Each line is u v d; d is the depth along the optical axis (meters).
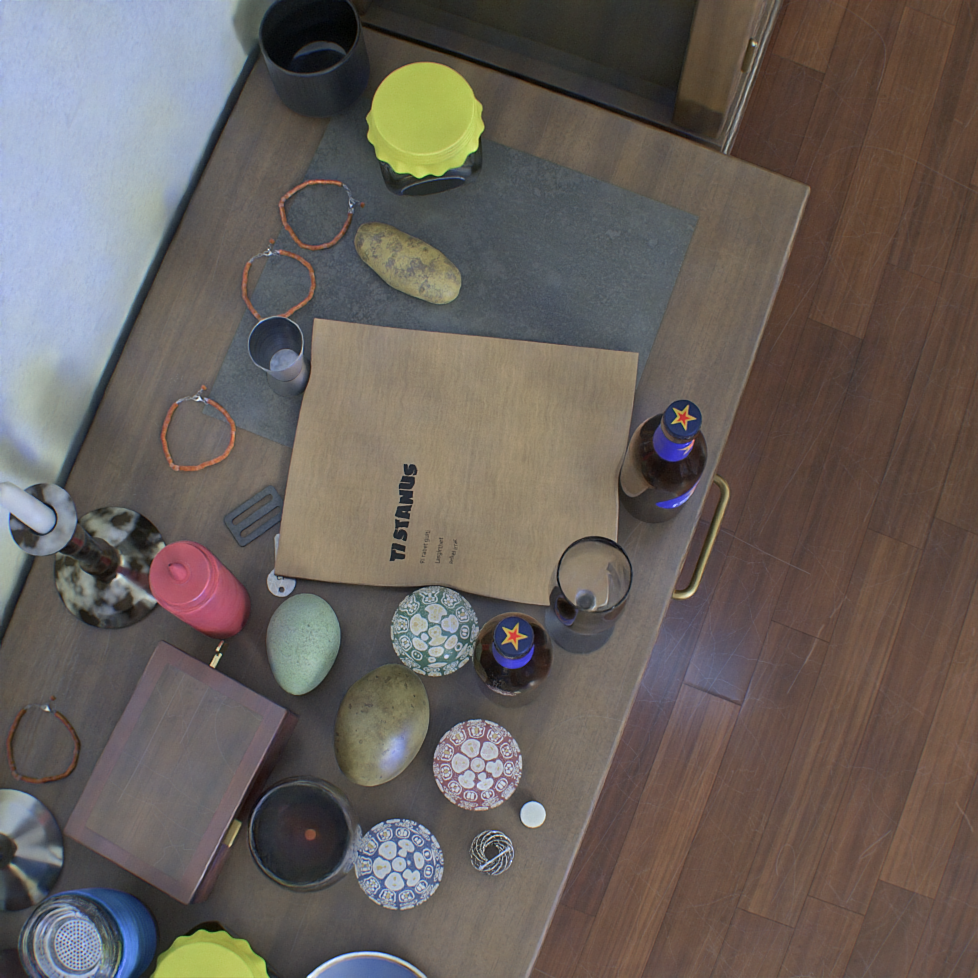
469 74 1.370
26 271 1.094
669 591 1.271
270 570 1.280
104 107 1.120
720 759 2.128
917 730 2.130
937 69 2.341
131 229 1.270
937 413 2.224
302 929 1.219
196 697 1.184
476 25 1.490
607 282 1.325
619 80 1.475
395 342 1.312
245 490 1.294
